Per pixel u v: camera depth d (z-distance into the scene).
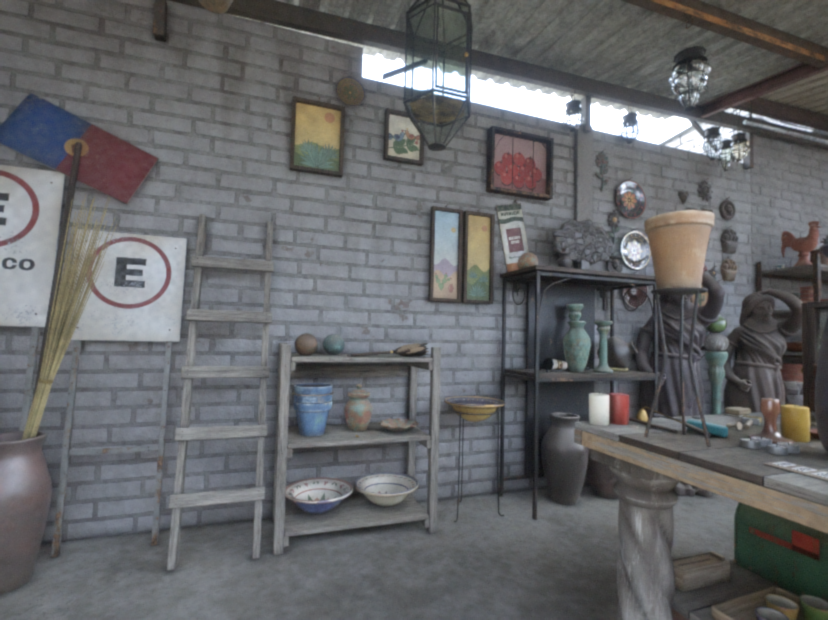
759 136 3.928
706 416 1.396
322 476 2.528
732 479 0.825
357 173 2.665
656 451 0.989
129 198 2.199
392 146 2.729
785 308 3.959
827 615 1.059
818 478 0.767
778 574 1.278
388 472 2.609
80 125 2.179
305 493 2.382
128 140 2.264
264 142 2.489
